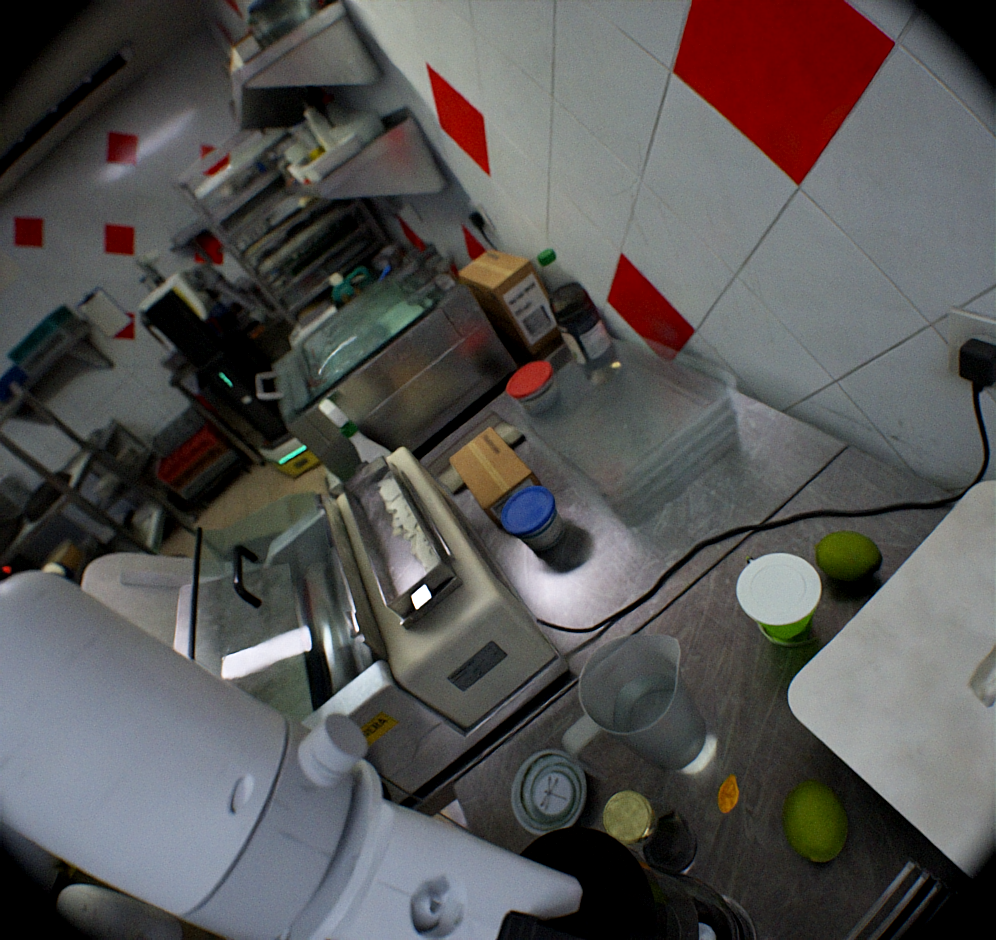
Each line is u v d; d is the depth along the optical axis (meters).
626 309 1.128
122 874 0.135
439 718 0.654
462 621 0.612
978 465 0.581
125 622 0.167
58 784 0.126
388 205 2.395
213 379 3.132
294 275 3.539
